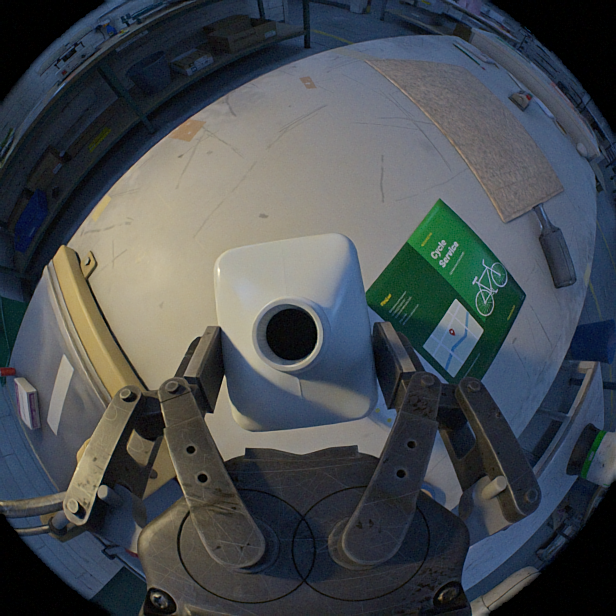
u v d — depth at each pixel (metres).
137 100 1.068
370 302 0.290
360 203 0.303
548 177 0.294
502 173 0.297
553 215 0.289
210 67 1.062
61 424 0.244
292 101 0.328
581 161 0.301
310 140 0.316
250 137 0.321
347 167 0.309
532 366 0.268
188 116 1.256
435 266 0.290
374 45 0.349
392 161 0.308
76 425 0.243
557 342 0.267
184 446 0.053
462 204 0.298
